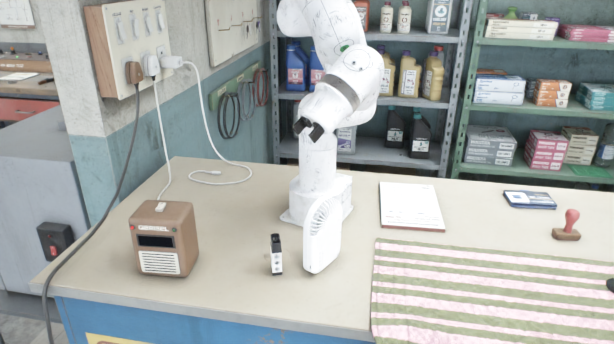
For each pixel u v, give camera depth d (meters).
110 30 0.900
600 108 2.073
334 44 0.733
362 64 0.685
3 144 1.244
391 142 2.490
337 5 0.731
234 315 0.709
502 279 0.778
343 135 2.369
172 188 1.093
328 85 0.679
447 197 1.064
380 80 0.721
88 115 0.981
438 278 0.779
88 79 0.942
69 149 1.214
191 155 1.467
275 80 2.252
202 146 1.552
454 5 2.273
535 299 0.731
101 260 0.824
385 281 0.771
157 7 1.074
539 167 2.256
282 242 0.885
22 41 2.816
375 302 0.722
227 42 1.656
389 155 2.411
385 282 0.768
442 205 1.028
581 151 2.293
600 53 2.252
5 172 1.190
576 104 2.164
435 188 1.107
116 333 0.815
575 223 0.960
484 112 2.491
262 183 1.123
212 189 1.090
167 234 0.733
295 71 2.279
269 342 0.752
